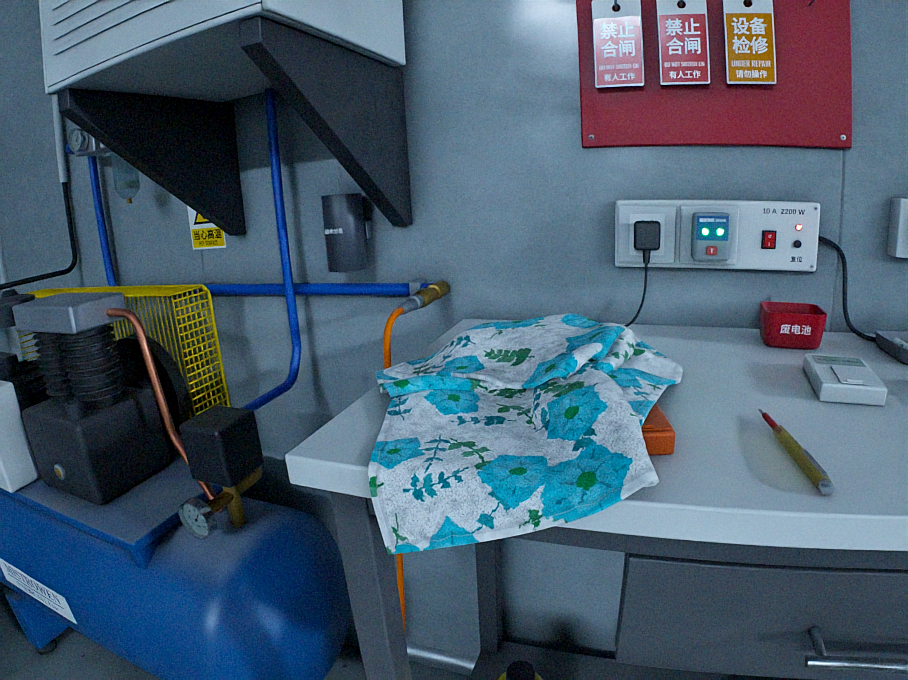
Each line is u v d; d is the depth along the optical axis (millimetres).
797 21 613
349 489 437
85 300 814
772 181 701
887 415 435
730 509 334
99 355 852
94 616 803
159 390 852
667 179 752
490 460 416
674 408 499
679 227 740
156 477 951
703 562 385
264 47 517
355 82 697
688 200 727
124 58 563
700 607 393
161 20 530
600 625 1016
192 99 855
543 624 1062
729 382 552
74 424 802
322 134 665
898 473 341
